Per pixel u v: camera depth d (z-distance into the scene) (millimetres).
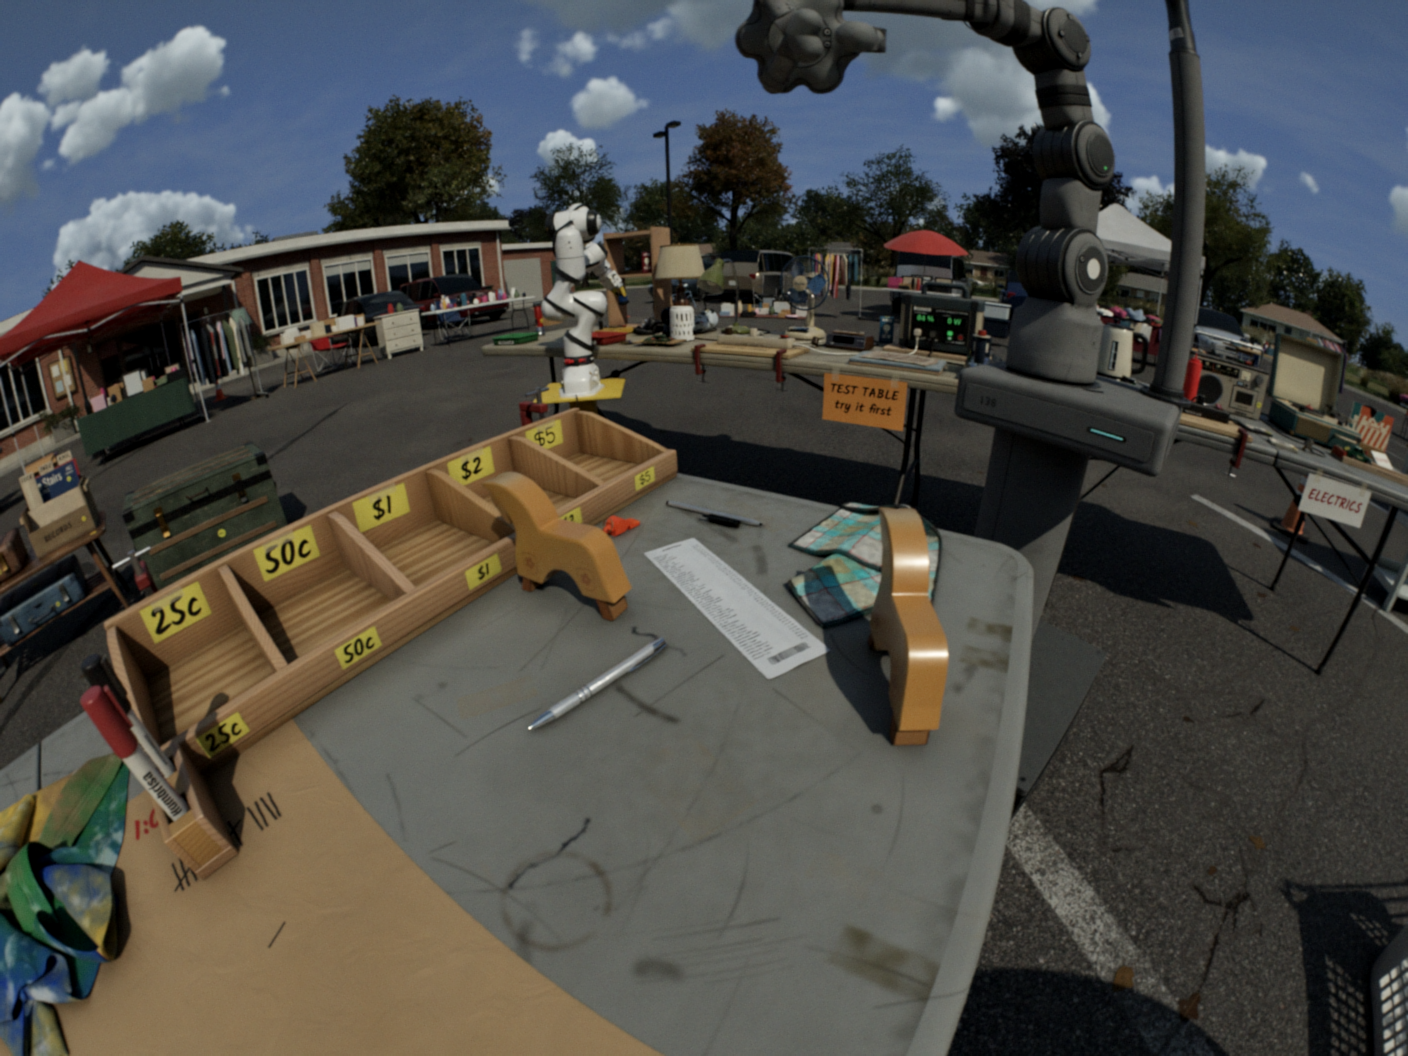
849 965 209
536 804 306
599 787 321
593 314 1908
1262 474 2785
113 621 312
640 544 617
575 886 256
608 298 2732
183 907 181
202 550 1869
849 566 540
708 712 382
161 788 197
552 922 234
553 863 269
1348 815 600
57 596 1223
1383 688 875
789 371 1761
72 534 1303
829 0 331
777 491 2577
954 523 2222
